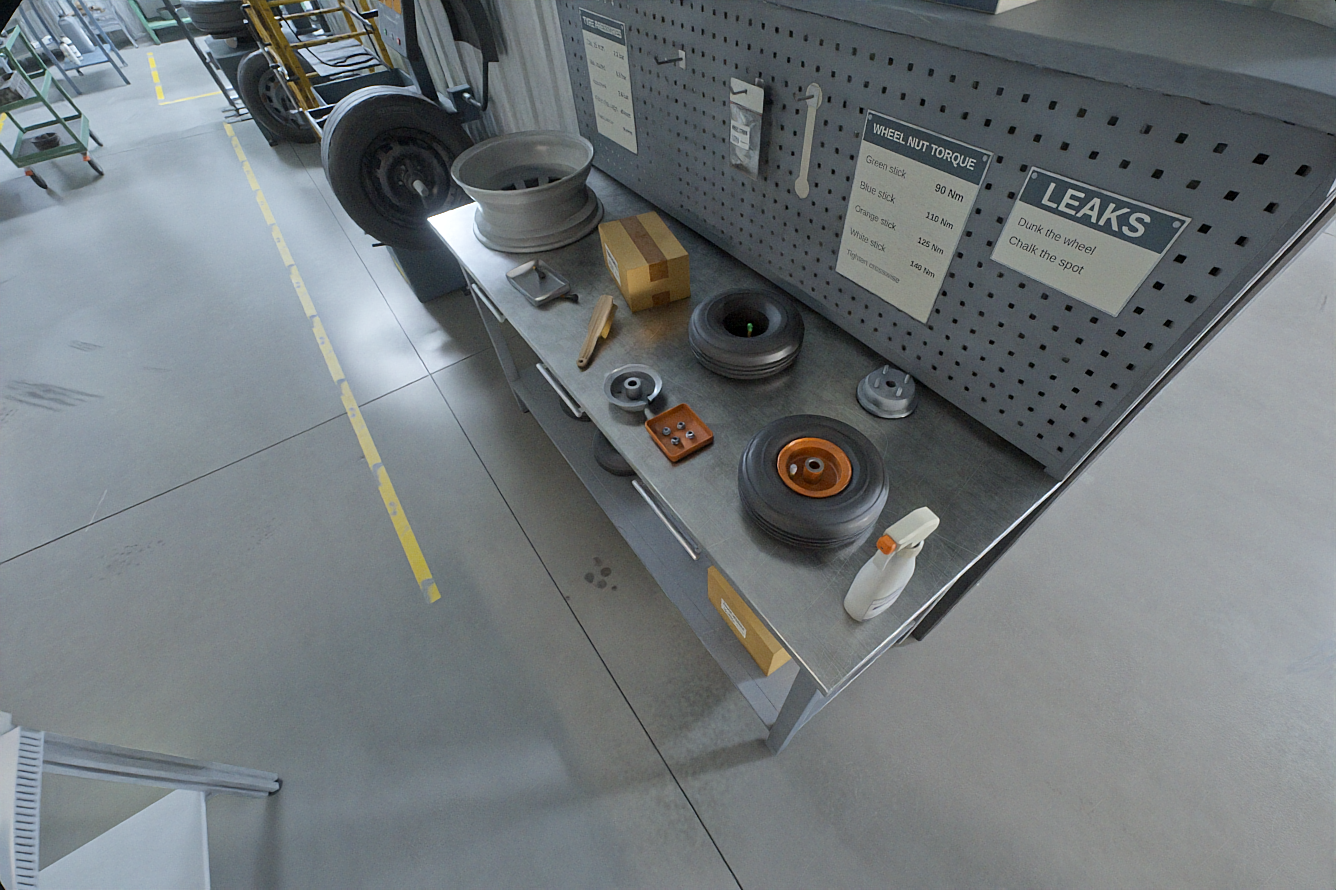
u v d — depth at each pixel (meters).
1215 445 2.064
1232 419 2.141
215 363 2.678
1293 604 1.669
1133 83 0.454
